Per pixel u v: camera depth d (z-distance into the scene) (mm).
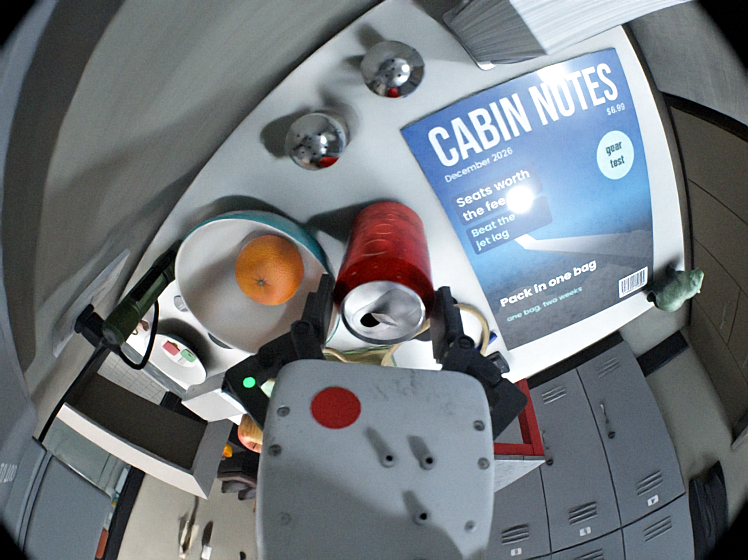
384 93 146
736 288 573
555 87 187
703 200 650
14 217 54
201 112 159
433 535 87
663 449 733
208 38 88
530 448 653
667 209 228
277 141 242
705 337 937
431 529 88
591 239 261
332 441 114
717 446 670
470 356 163
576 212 248
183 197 277
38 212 70
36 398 188
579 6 70
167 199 268
